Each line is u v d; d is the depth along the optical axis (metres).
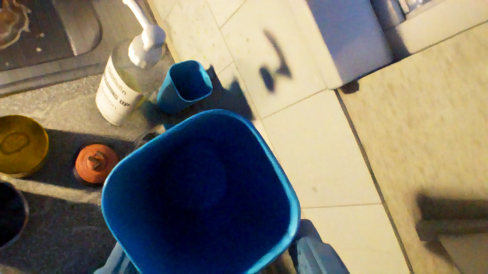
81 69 0.436
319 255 0.099
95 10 0.470
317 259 0.098
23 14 0.550
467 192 0.262
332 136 0.347
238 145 0.139
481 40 0.214
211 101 0.510
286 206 0.120
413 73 0.262
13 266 0.337
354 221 0.369
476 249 0.233
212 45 0.452
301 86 0.354
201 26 0.455
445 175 0.273
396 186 0.316
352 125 0.329
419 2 0.367
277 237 0.118
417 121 0.275
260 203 0.146
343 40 0.315
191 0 0.449
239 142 0.134
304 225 0.120
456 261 0.232
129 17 0.503
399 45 0.379
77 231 0.389
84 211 0.399
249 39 0.389
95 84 0.447
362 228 0.363
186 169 0.196
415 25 0.356
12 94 0.377
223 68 0.452
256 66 0.398
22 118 0.339
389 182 0.321
